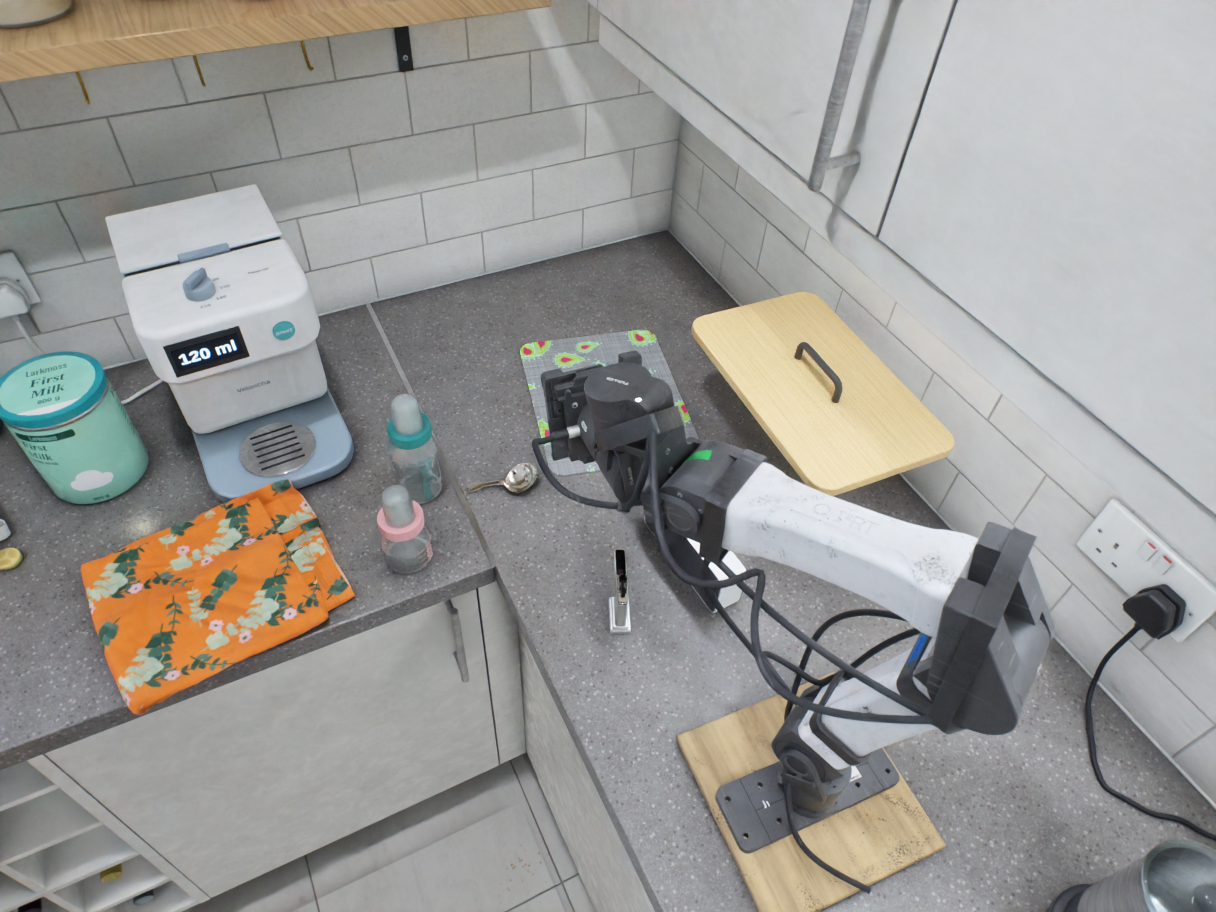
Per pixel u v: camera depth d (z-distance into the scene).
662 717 0.958
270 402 1.188
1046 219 0.537
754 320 1.173
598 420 0.683
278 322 0.980
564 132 1.395
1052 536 1.010
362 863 1.666
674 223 1.623
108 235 1.171
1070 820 0.899
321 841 1.525
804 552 0.629
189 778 1.176
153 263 0.996
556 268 1.545
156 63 1.053
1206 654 0.871
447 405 1.287
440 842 1.701
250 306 0.955
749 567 1.107
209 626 0.991
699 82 0.848
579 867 1.503
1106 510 0.918
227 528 1.096
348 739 1.309
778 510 0.632
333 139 1.224
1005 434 1.028
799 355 1.114
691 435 1.265
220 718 1.110
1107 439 0.551
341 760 1.346
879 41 0.618
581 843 1.398
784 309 1.194
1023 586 0.578
